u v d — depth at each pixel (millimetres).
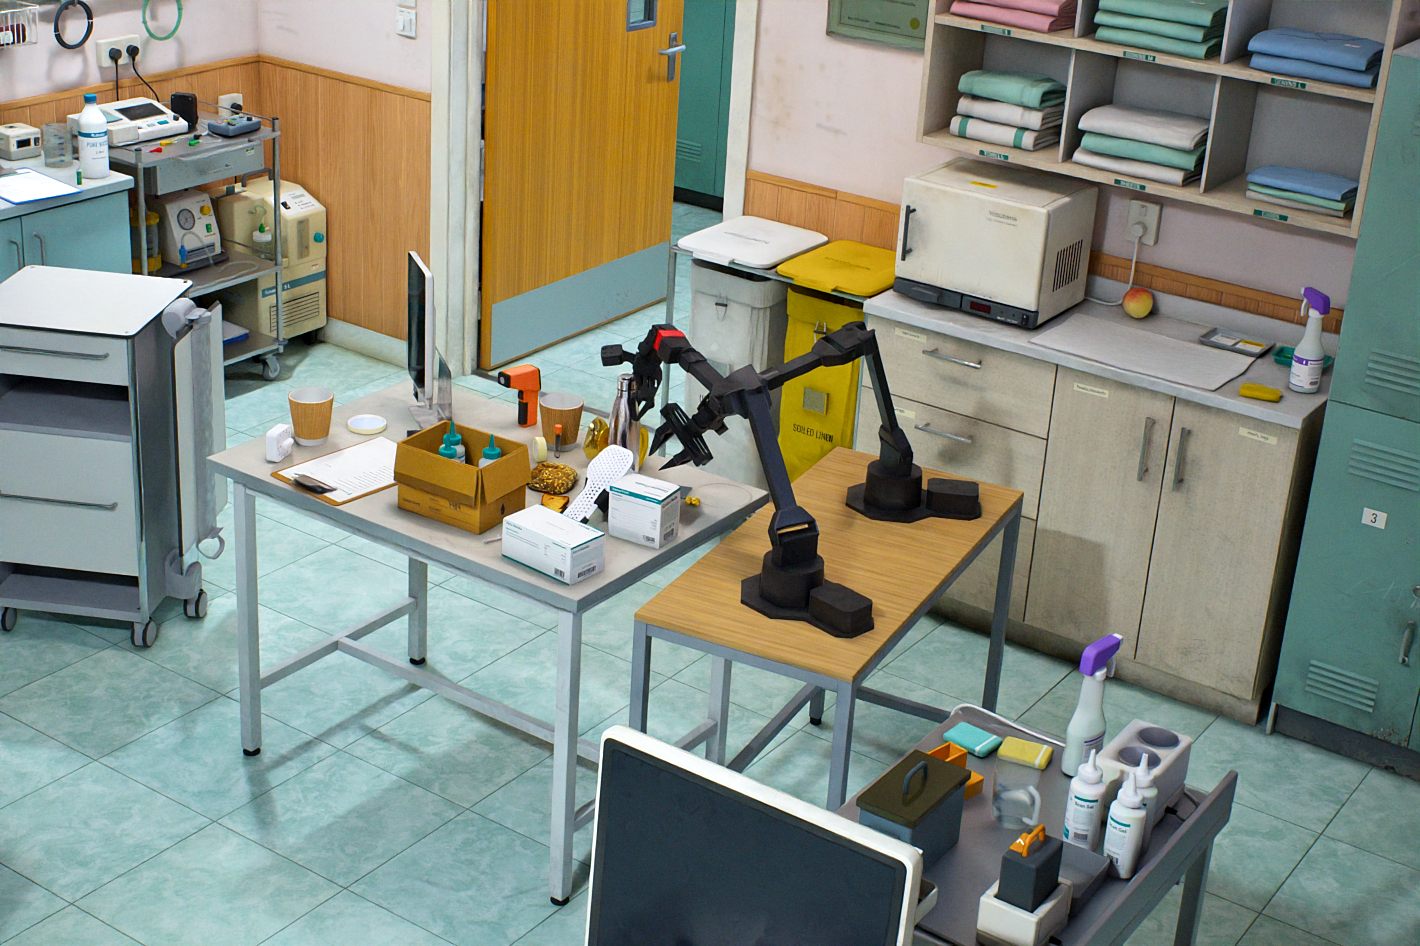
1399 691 4971
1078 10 5133
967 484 4591
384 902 4364
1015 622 5598
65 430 5074
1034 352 5225
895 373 5509
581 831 4654
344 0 6947
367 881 4430
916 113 5811
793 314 5774
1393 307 4712
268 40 7209
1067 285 5428
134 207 6956
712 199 9322
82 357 4966
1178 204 5437
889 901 2335
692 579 4195
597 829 2568
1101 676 3372
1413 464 4788
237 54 7171
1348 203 4933
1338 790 5009
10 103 6423
